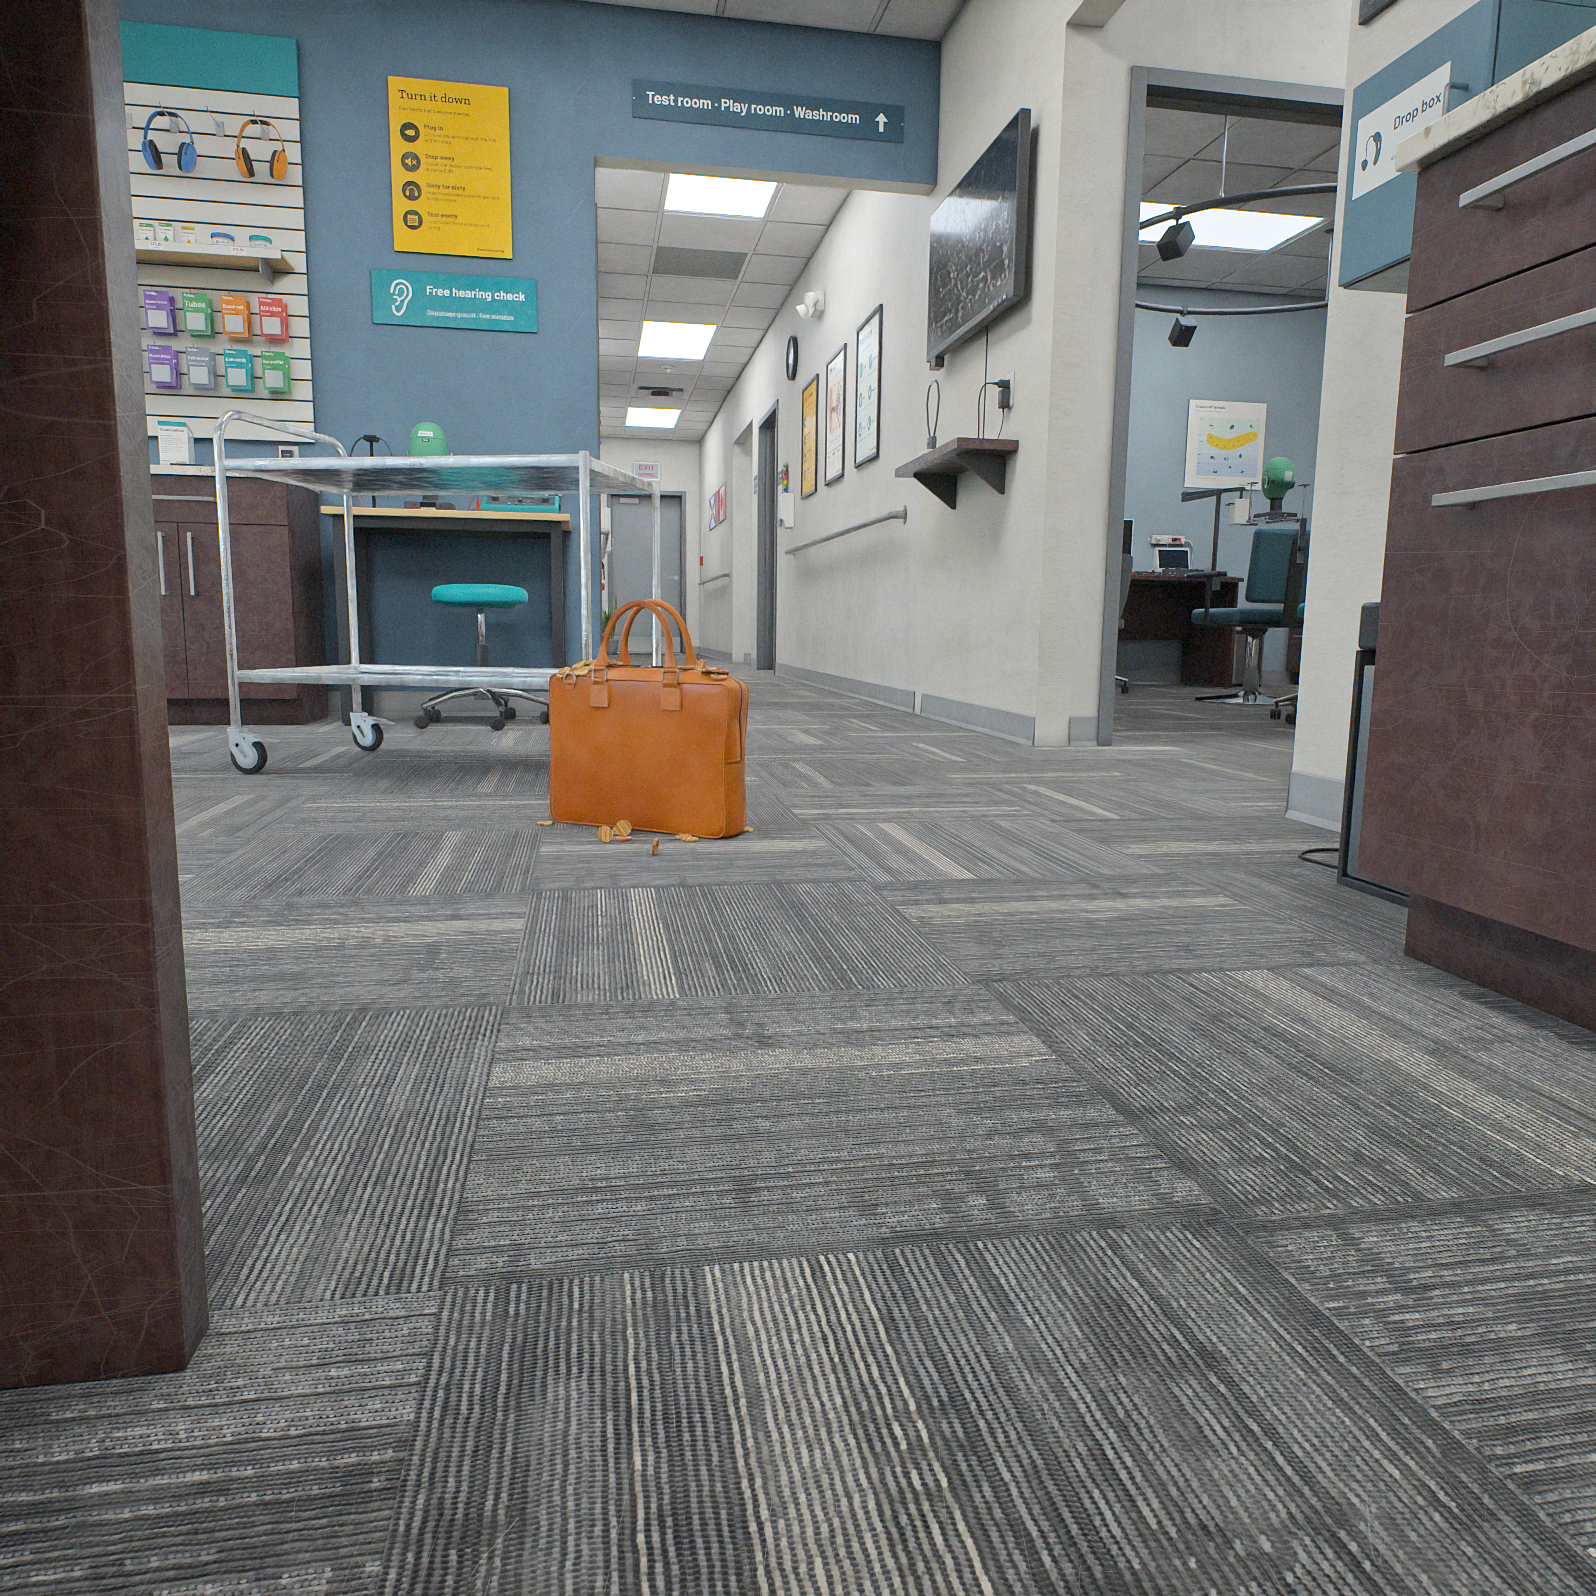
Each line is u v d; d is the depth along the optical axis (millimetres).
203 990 1174
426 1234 713
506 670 3217
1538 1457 532
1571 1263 697
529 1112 892
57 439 507
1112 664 3730
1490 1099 942
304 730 3940
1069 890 1677
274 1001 1143
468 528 4117
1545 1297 661
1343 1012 1153
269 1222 724
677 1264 683
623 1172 797
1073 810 2420
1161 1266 688
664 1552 471
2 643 515
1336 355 2202
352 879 1686
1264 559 5817
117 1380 573
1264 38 3531
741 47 4460
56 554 514
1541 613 1067
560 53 4344
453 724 4246
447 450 4189
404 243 4330
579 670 2135
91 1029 546
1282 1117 902
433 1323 623
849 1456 527
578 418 4551
